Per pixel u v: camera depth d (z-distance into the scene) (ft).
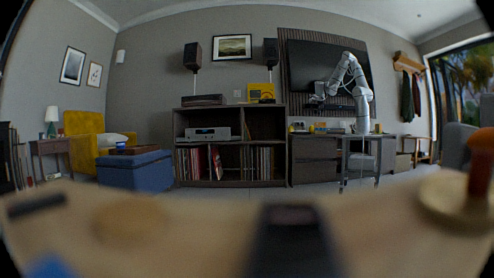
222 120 6.486
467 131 0.956
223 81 6.419
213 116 6.477
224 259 0.389
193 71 6.373
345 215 0.578
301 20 6.188
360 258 0.319
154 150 4.433
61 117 3.620
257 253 0.374
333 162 5.166
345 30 6.185
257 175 5.509
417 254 0.225
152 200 0.653
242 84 6.426
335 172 5.259
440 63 4.815
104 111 6.459
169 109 6.499
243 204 0.774
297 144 5.130
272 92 6.337
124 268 0.271
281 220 0.545
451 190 0.419
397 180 4.547
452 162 1.145
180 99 6.471
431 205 0.403
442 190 0.472
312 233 0.444
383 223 0.449
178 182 5.277
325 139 5.270
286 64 6.262
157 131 6.564
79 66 4.159
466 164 0.850
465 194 0.298
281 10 6.157
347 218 0.552
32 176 1.929
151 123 6.541
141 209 0.551
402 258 0.246
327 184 5.288
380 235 0.388
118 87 6.419
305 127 6.530
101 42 5.183
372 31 6.139
